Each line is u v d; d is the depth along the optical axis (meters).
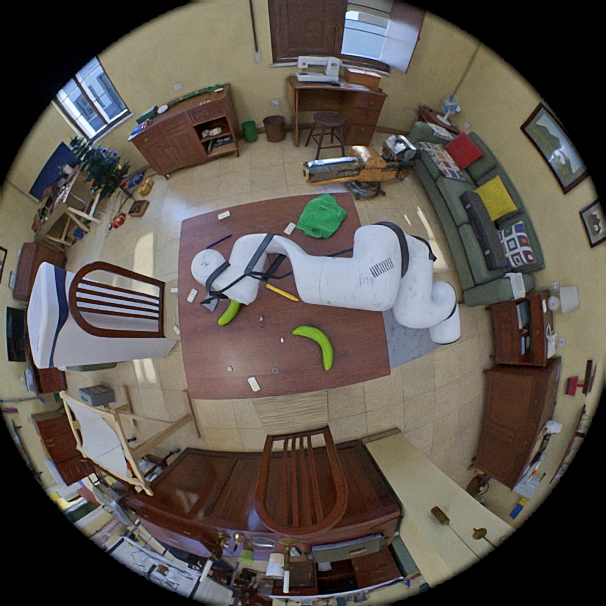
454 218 1.171
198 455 1.119
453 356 1.333
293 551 0.369
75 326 0.426
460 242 1.202
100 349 0.628
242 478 0.884
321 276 0.299
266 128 1.498
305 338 0.647
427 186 1.401
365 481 0.743
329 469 0.936
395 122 1.569
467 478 1.046
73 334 0.425
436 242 1.500
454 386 1.287
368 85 0.954
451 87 0.714
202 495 0.654
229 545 0.379
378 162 1.152
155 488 0.584
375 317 0.657
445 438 1.199
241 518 0.515
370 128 1.400
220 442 1.234
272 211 0.723
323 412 0.851
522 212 0.734
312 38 0.536
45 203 0.687
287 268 0.685
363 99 1.042
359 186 1.473
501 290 0.841
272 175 1.605
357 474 0.827
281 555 0.359
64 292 0.393
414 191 1.593
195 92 0.902
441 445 1.188
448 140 1.126
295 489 0.462
